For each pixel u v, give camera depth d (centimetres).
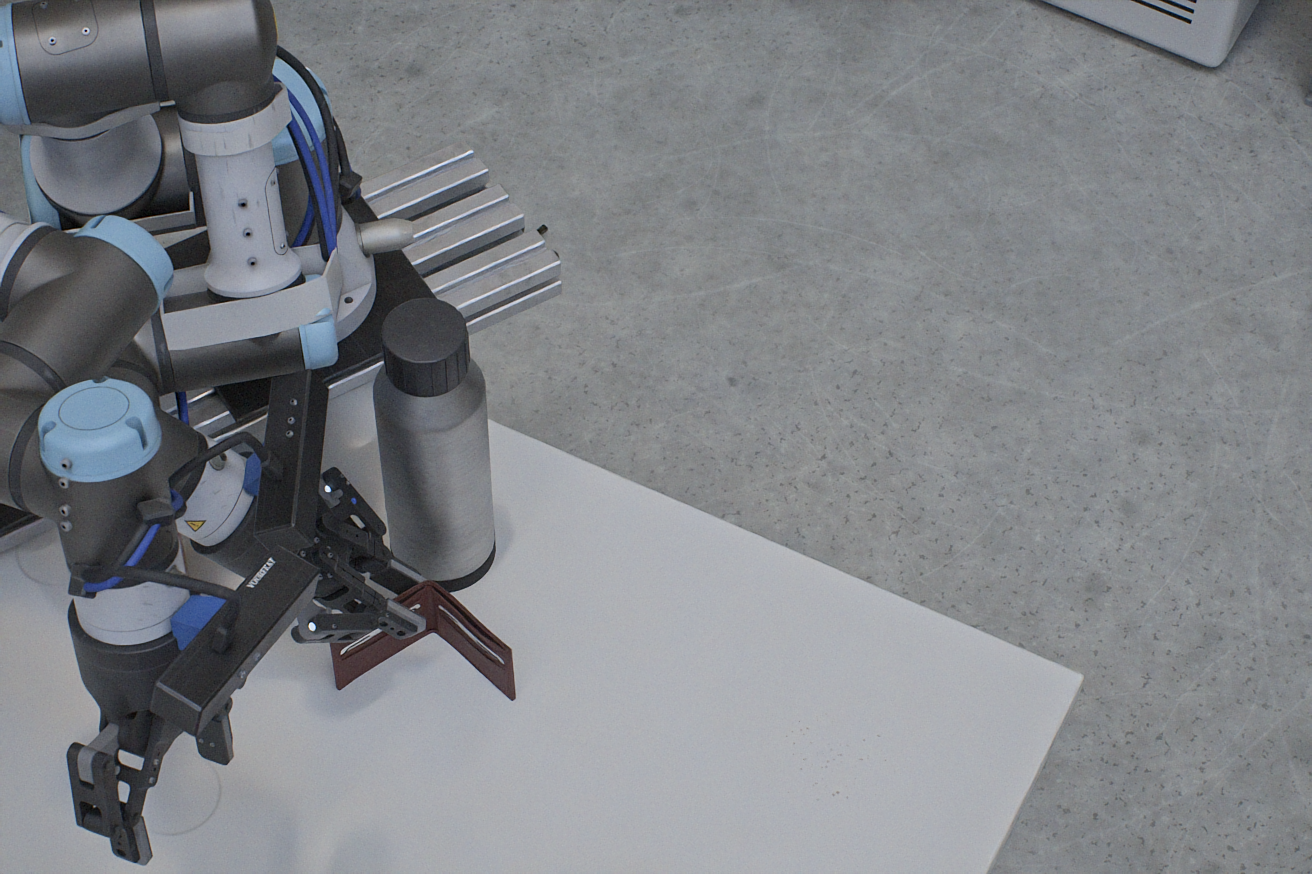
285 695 173.2
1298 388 286.8
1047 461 279.5
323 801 168.3
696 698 174.0
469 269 191.3
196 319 159.3
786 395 284.0
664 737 172.1
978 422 282.5
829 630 177.6
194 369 161.0
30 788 168.1
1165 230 300.8
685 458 278.4
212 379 162.1
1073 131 310.2
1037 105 312.7
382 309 188.0
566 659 175.6
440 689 173.8
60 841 165.7
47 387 134.0
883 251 297.3
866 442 280.4
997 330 290.6
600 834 167.5
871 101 312.1
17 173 301.4
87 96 149.2
